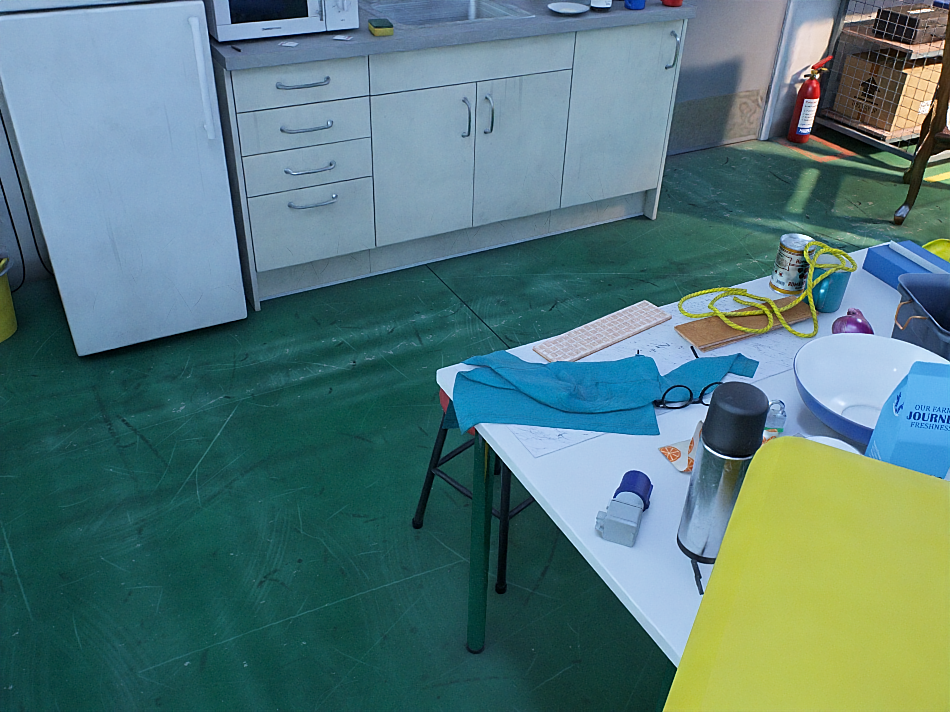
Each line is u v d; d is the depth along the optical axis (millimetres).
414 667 1903
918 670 394
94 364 2804
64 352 2855
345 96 2847
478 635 1901
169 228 2686
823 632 410
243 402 2663
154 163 2562
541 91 3203
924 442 1170
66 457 2432
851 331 1606
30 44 2253
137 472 2390
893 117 4467
